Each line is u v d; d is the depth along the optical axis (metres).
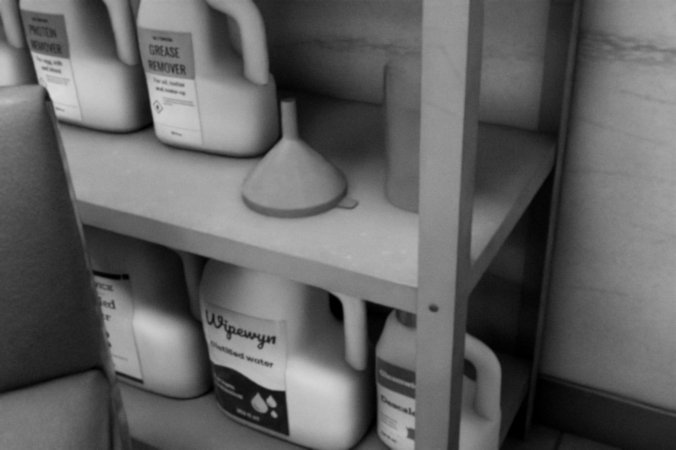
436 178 0.711
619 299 1.175
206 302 1.066
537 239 1.162
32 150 0.694
